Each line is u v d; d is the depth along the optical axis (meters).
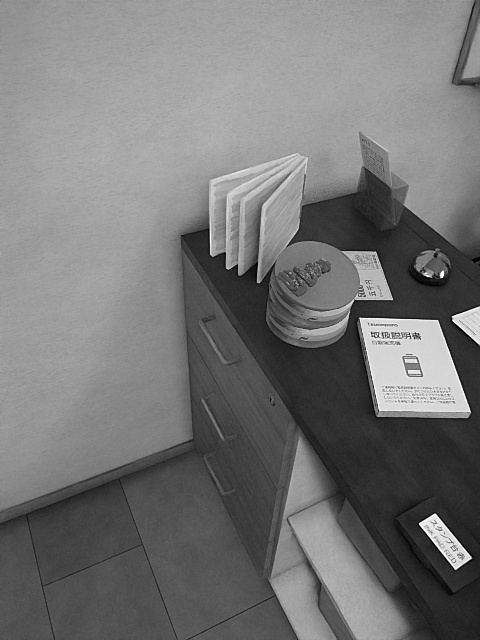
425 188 1.461
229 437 1.202
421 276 1.069
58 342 1.232
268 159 1.158
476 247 1.785
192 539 1.579
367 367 0.896
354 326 0.977
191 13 0.883
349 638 1.215
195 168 1.090
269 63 1.008
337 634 1.294
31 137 0.900
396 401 0.836
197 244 1.139
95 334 1.268
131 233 1.125
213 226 1.057
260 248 0.990
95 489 1.682
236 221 1.016
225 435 1.315
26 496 1.570
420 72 1.184
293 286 0.869
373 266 1.106
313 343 0.927
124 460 1.676
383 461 0.776
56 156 0.942
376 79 1.144
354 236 1.183
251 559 1.462
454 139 1.382
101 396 1.425
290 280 0.872
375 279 1.076
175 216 1.147
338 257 0.931
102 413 1.474
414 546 0.670
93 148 0.964
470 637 0.608
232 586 1.486
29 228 1.011
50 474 1.552
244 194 0.991
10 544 1.543
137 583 1.481
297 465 0.997
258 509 1.233
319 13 0.984
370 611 1.019
